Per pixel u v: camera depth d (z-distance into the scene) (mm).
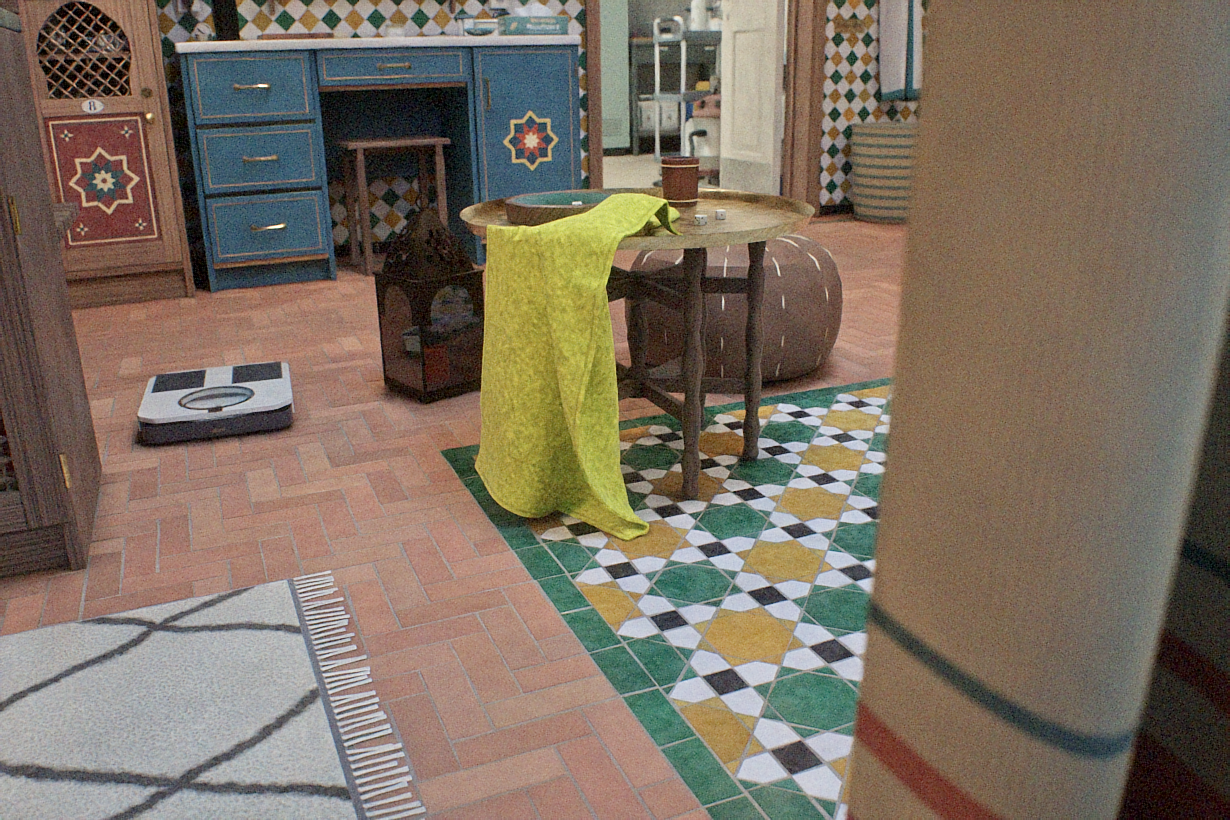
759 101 4757
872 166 4335
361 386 2255
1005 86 287
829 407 2063
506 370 1510
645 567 1416
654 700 1117
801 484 1685
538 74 3466
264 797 960
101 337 2732
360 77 3232
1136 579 285
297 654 1203
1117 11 252
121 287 3127
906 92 4475
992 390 309
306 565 1436
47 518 1369
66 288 1665
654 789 976
